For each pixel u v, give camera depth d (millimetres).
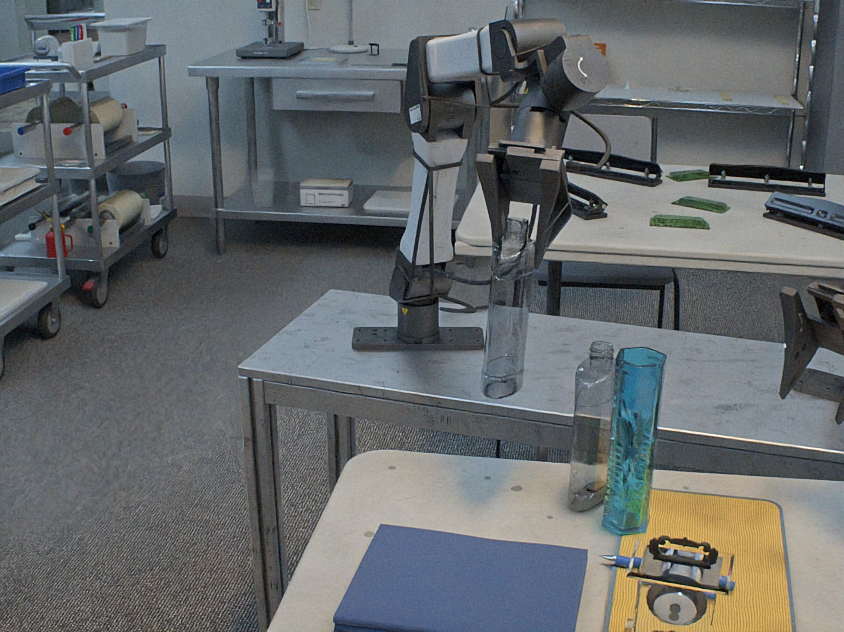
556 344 1612
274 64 4084
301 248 4505
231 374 3303
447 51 1326
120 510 2545
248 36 4626
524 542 1083
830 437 1326
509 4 4402
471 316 1719
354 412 1497
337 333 1649
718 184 2554
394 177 4756
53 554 2357
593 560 1094
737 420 1373
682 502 1192
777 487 1228
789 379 1128
